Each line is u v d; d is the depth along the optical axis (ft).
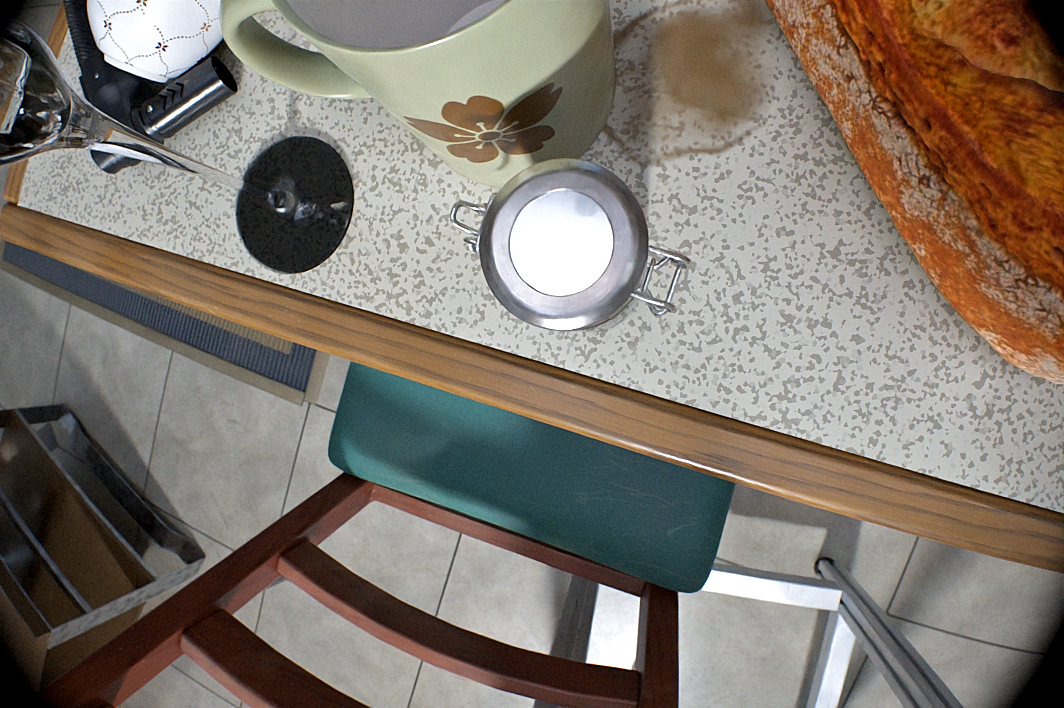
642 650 1.451
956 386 0.676
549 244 0.484
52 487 3.540
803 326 0.722
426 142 0.677
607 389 0.780
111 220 0.983
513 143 0.635
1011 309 0.539
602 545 1.654
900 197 0.607
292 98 0.892
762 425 0.733
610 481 1.638
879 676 2.860
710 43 0.743
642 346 0.768
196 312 3.849
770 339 0.731
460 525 1.914
